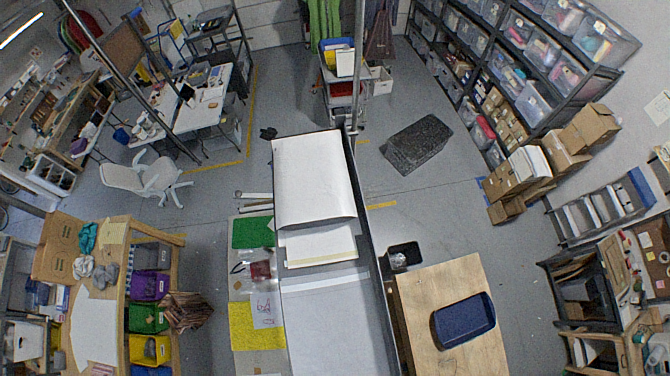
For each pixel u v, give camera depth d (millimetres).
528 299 1818
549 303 1759
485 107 2428
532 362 1486
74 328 951
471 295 1214
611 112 1135
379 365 456
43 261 884
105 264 1245
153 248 2007
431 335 1142
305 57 3814
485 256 2090
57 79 2262
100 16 2264
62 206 2430
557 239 2100
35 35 1609
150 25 2871
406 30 4049
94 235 1342
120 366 905
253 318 1126
